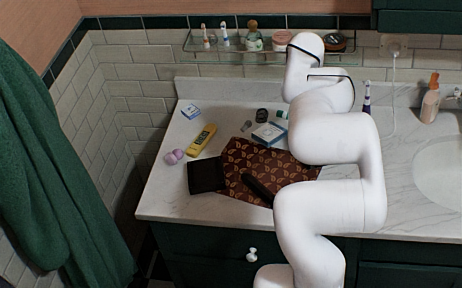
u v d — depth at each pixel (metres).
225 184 1.509
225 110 1.762
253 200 1.473
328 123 0.819
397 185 1.448
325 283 0.805
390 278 1.526
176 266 1.690
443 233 1.317
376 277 1.535
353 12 1.492
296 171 1.530
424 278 1.481
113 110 1.934
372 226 0.772
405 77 1.608
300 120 0.841
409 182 1.450
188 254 1.631
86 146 1.744
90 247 1.471
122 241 1.671
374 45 1.547
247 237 1.503
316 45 1.067
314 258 0.778
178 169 1.597
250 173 1.547
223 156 1.610
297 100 0.927
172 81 1.808
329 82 1.047
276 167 1.550
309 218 0.774
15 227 1.215
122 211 2.053
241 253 1.572
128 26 1.665
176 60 1.735
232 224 1.438
